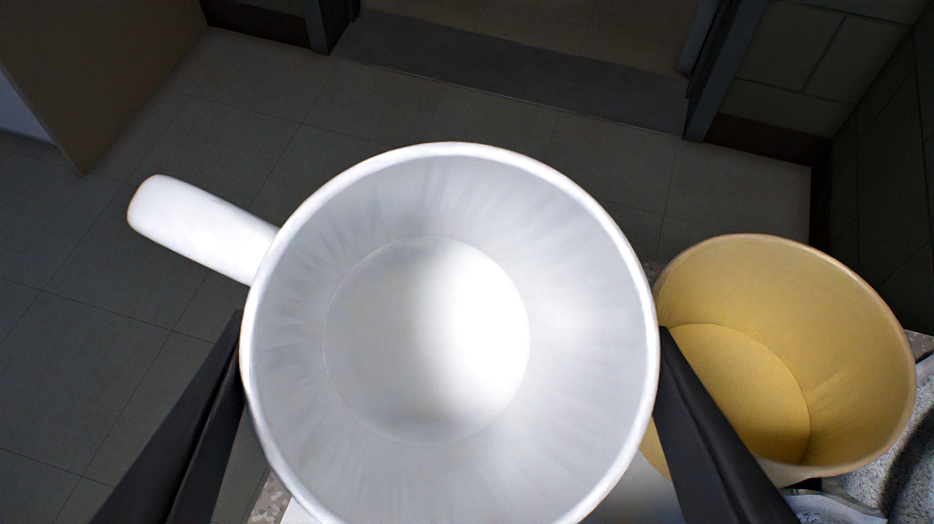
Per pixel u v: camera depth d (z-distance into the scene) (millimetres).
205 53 1764
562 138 1633
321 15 1664
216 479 116
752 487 109
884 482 283
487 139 1624
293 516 273
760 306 298
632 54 1810
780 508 106
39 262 1398
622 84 1739
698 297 299
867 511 232
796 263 271
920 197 1053
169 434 108
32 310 1336
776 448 286
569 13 1899
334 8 1725
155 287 1373
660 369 138
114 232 1444
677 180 1570
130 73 1583
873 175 1249
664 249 1461
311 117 1648
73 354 1287
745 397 298
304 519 272
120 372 1269
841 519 237
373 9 1883
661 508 279
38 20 1298
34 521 1120
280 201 1503
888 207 1153
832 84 1410
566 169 1579
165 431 109
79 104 1456
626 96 1715
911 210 1070
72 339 1304
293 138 1608
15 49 1266
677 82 1749
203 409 114
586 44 1827
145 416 1224
